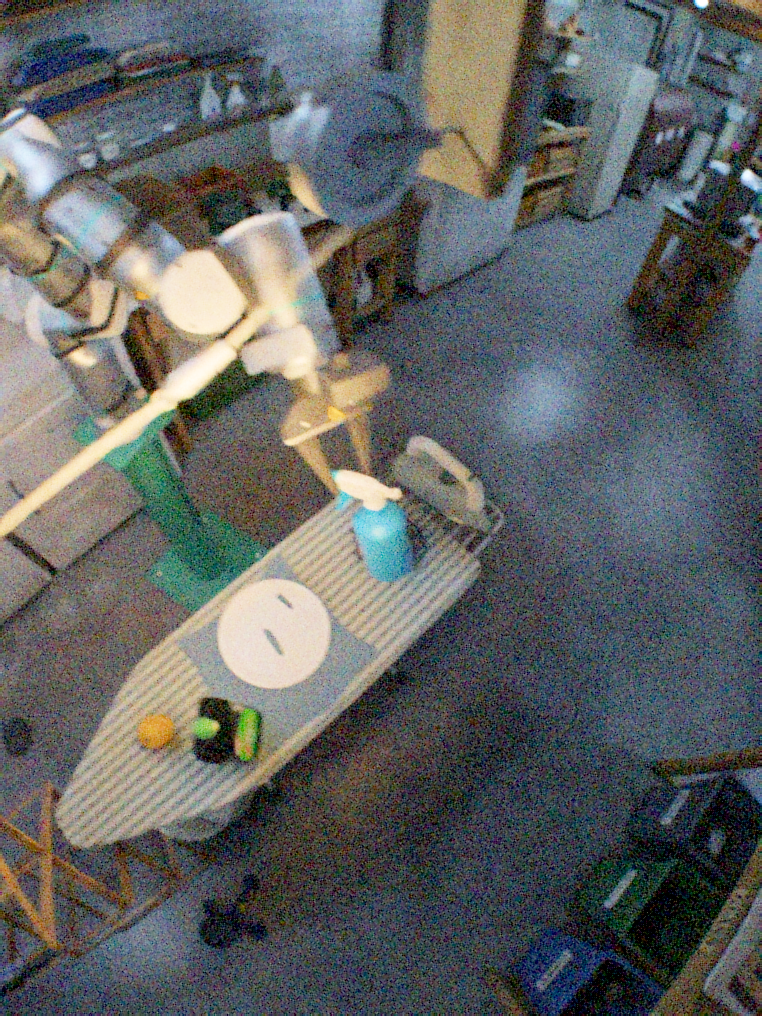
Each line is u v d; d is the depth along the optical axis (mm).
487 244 2957
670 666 1835
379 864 1444
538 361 2685
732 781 1199
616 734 1695
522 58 264
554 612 1942
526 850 1477
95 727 1596
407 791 1580
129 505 1973
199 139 1688
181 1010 1101
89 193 465
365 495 678
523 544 2091
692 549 2125
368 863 1445
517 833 1510
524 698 1764
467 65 287
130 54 1133
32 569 1713
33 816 1387
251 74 1669
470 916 1354
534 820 1533
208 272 481
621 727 1708
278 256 501
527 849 1479
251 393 2438
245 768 829
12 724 1548
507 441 2367
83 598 1848
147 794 784
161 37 1268
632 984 1058
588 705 1753
